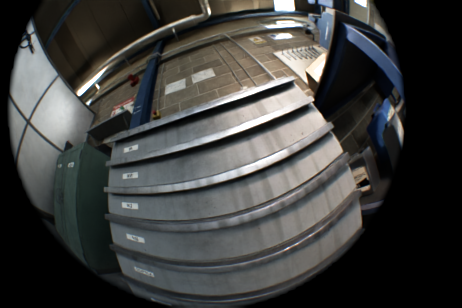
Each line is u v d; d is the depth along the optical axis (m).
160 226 0.224
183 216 0.264
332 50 0.271
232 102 0.466
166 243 0.208
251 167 0.281
